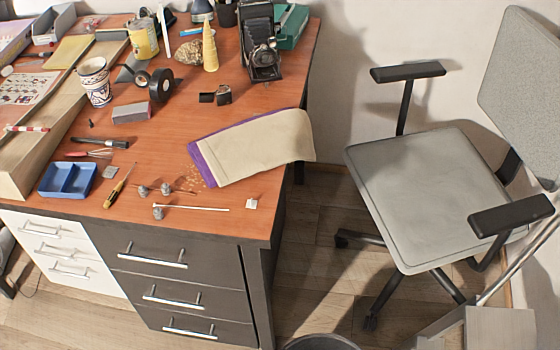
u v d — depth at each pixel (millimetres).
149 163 907
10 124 976
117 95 1048
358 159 1337
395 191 1266
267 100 1049
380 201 1248
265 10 1002
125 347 1383
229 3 1233
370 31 1380
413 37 1378
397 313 1536
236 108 1026
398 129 1459
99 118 992
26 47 1220
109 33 1180
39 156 858
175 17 1273
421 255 1142
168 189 844
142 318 1317
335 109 1661
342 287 1588
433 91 1543
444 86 1519
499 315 1064
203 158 911
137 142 945
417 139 1406
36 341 1345
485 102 1310
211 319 1235
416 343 1243
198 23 1270
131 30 1064
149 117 987
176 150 934
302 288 1577
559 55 952
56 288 1487
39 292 1467
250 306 1141
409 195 1255
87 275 1312
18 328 1363
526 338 1025
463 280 1629
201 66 1130
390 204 1241
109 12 1361
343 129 1737
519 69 1106
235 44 1203
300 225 1743
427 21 1323
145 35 1086
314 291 1573
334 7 1322
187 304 1076
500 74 1193
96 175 880
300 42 1221
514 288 1539
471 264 1206
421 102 1589
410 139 1405
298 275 1608
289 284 1583
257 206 854
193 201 852
